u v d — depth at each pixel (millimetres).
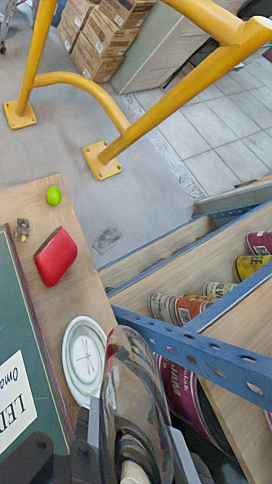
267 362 251
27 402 295
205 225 1159
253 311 373
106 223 1176
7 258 393
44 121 1546
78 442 86
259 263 664
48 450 83
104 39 1585
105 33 1568
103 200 1253
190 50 1624
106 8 1552
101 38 1617
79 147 1455
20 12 2476
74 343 349
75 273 414
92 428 96
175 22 1304
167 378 442
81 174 1334
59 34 2251
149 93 1932
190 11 739
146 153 1513
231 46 646
